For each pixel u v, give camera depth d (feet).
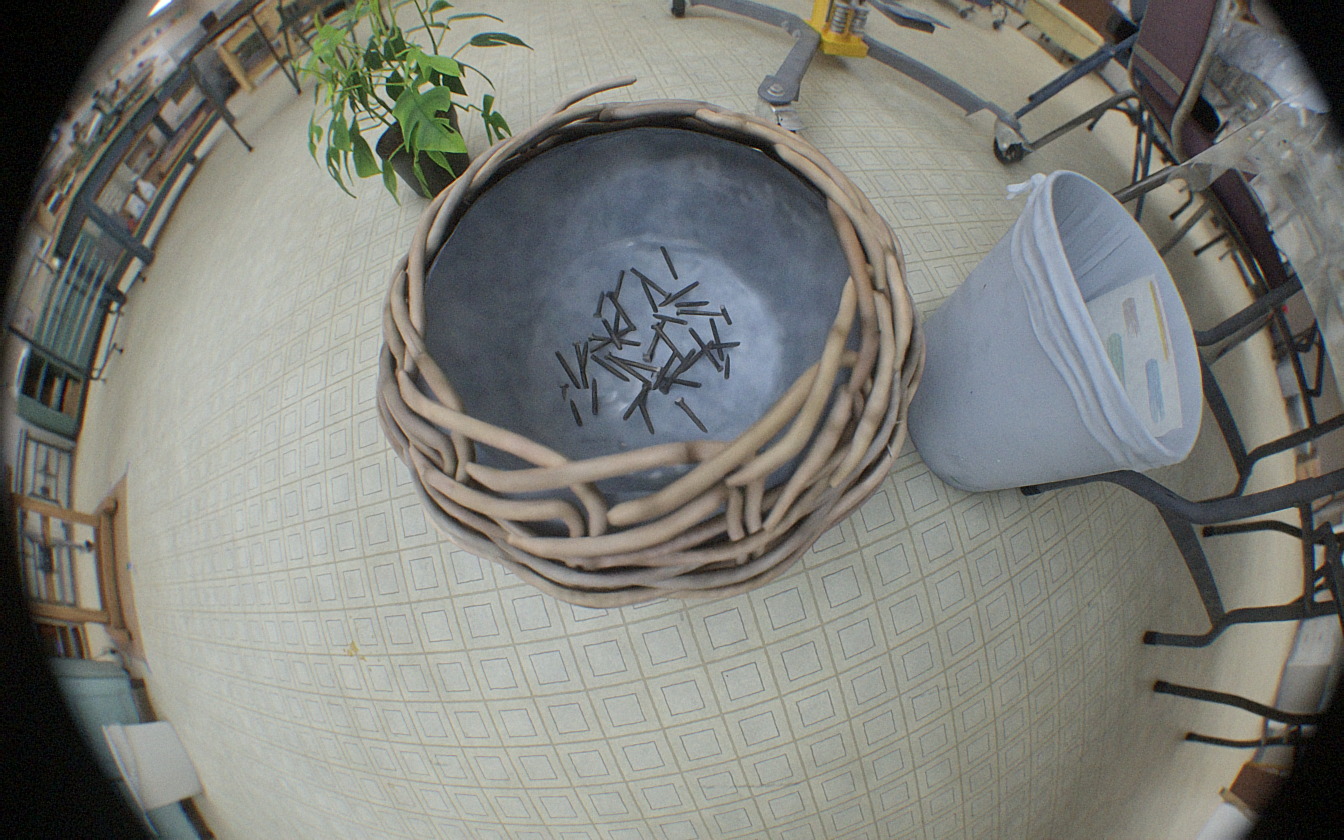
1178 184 3.196
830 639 1.353
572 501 0.848
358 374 1.636
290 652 1.159
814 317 1.455
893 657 1.322
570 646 1.330
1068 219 0.989
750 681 1.304
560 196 1.479
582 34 2.679
